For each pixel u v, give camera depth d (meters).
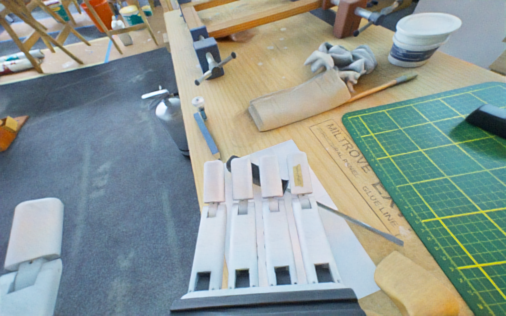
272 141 0.353
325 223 0.256
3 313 0.073
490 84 0.365
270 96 0.399
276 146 0.344
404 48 0.411
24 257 0.085
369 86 0.410
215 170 0.131
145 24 2.363
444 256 0.220
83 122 1.725
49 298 0.081
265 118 0.368
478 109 0.303
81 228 1.120
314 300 0.071
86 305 0.894
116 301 0.886
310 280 0.090
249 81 0.477
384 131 0.332
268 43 0.585
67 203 1.233
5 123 1.756
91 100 1.926
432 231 0.235
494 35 0.973
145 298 0.877
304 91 0.395
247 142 0.359
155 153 1.401
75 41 2.907
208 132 0.377
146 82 2.020
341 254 0.233
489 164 0.277
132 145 1.480
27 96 2.084
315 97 0.386
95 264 0.992
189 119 0.418
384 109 0.362
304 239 0.103
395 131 0.329
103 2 2.988
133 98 1.868
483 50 1.019
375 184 0.280
